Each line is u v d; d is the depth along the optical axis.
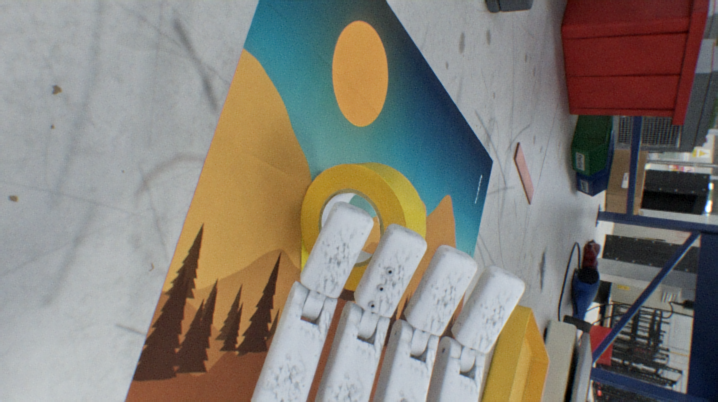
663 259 2.398
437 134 0.425
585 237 1.676
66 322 0.166
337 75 0.284
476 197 0.545
